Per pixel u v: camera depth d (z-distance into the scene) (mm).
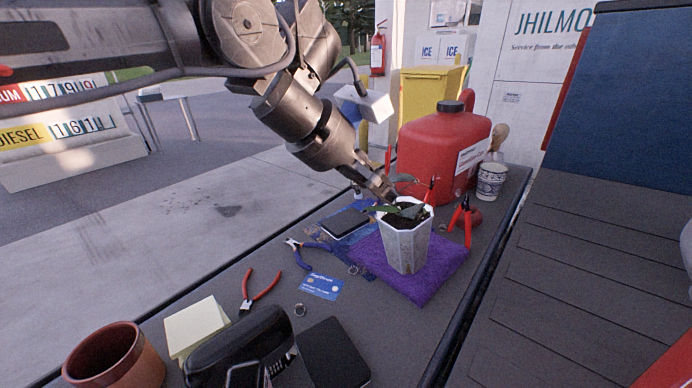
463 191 820
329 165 300
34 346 1358
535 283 531
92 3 136
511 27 1963
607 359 403
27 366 1272
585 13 1705
